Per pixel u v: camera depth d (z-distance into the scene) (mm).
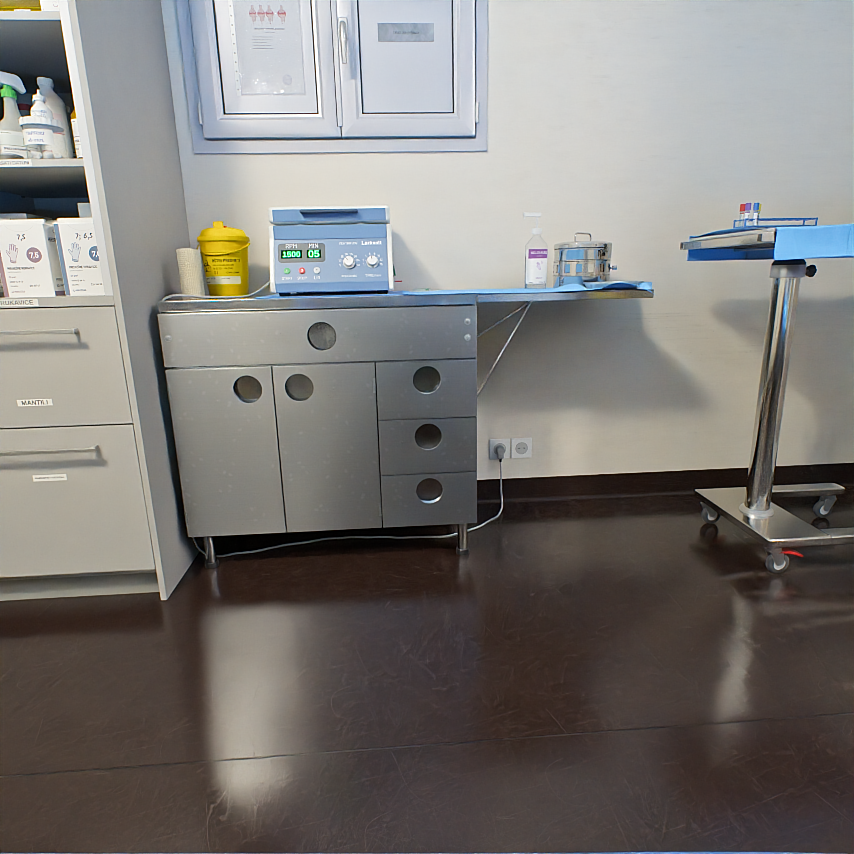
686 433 2411
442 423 1807
